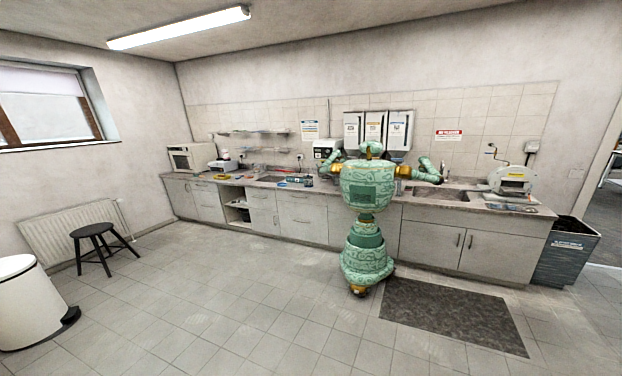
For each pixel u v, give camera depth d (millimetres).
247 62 2701
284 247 2636
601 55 1632
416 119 2233
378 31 2089
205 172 3194
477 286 1955
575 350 1414
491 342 1475
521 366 1335
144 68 2823
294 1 1581
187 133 3428
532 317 1647
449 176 2300
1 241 2000
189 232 3063
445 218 1871
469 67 1937
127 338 1589
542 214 1589
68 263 2401
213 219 3071
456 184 2299
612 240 2561
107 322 1722
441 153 2262
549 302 1770
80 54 2304
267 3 1596
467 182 2256
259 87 2764
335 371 1341
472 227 1815
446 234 1918
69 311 1752
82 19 1747
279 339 1546
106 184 2619
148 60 2852
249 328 1634
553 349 1424
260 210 2662
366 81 2285
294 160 2955
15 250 2076
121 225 2708
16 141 2194
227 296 1936
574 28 1633
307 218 2434
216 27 1983
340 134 2587
